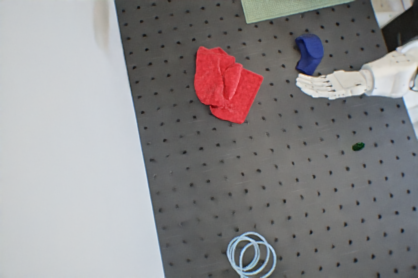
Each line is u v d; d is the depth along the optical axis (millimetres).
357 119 1093
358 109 1099
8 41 401
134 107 1119
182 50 1151
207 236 1040
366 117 1094
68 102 550
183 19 1171
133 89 1130
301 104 1107
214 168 1076
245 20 1164
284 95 1113
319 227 1036
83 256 479
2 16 401
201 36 1158
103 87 790
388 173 1060
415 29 1202
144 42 1159
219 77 1080
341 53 1134
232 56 1126
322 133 1088
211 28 1162
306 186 1059
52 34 545
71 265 437
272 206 1051
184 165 1080
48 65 502
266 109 1107
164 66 1142
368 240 1026
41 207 394
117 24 1162
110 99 831
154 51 1152
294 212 1046
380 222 1035
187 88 1139
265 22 1161
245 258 1026
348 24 1152
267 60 1137
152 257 917
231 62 1121
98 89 744
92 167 596
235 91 1115
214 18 1168
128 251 705
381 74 874
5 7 413
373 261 1015
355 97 1106
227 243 1035
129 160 890
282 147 1083
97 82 748
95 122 669
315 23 1156
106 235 592
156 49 1153
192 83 1129
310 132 1089
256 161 1077
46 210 404
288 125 1095
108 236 602
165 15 1175
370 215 1039
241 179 1068
